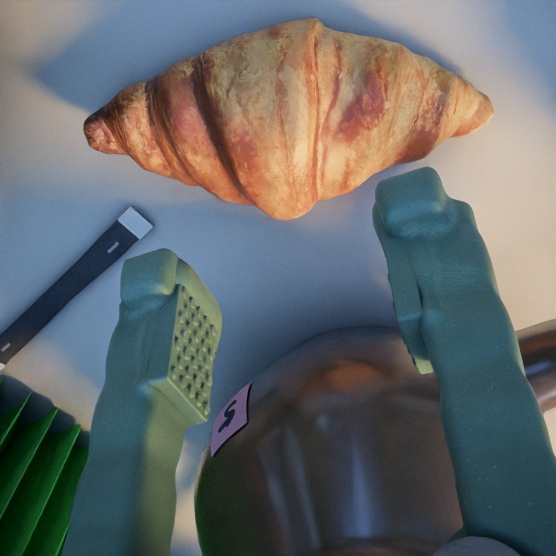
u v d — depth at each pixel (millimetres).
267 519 205
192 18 224
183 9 223
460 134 224
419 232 149
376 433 204
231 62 198
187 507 343
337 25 222
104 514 134
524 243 258
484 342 126
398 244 149
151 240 267
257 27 224
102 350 296
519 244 258
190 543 357
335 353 231
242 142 200
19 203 262
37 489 289
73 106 242
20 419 320
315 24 208
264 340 288
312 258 267
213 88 199
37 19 227
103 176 254
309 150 205
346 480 199
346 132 206
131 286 167
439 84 211
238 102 197
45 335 294
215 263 270
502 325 127
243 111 197
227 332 287
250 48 198
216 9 222
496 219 253
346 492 197
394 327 281
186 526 351
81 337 293
